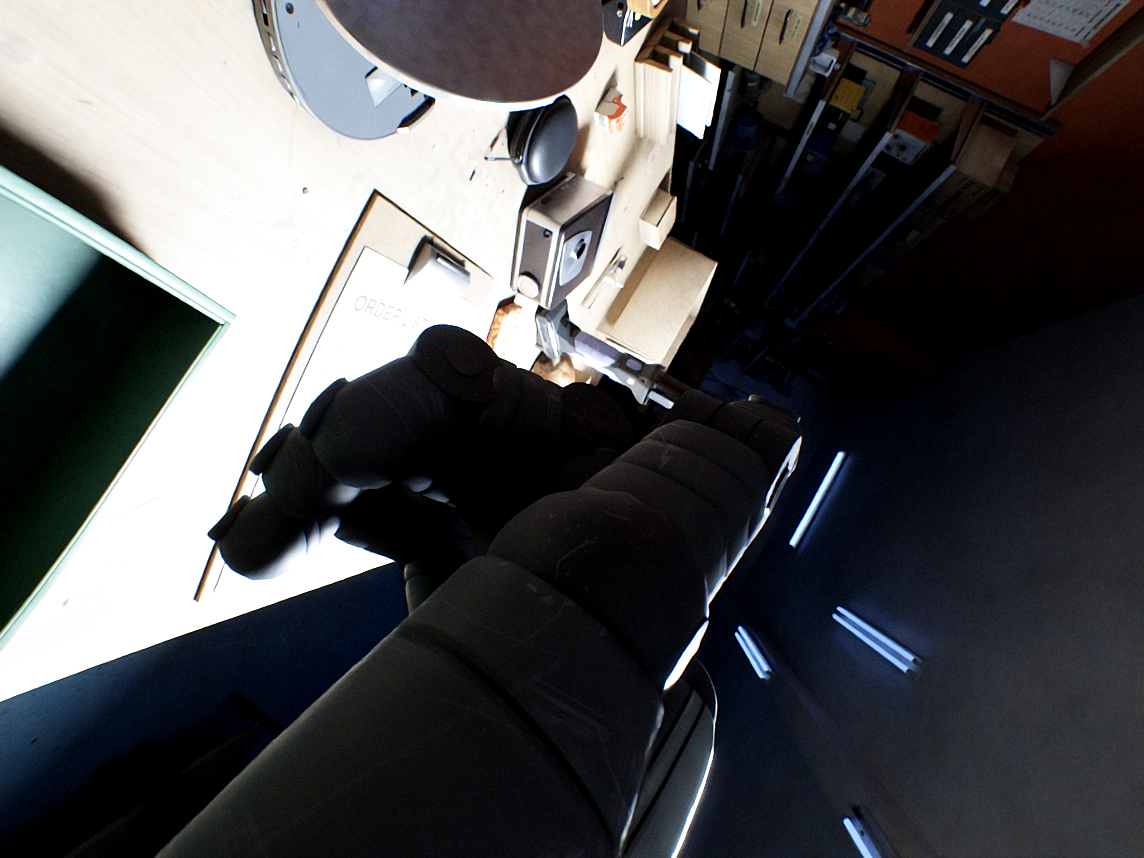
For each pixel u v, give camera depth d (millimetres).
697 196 3511
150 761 1633
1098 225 2239
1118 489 2018
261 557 92
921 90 2105
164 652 1558
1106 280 2492
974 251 2880
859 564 3984
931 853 1882
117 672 1401
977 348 3803
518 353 719
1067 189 2166
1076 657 1818
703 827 3793
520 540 58
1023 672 1997
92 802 1591
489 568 54
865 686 3000
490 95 187
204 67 176
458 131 340
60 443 192
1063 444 2453
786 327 5567
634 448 80
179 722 1828
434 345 90
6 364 165
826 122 2213
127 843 1519
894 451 4454
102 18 146
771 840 2928
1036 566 2230
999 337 3499
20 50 136
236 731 2319
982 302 3265
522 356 741
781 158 3087
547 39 200
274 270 263
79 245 167
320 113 223
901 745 2421
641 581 53
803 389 6873
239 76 189
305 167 244
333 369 350
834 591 4142
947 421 3779
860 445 5345
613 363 714
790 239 3918
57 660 248
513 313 585
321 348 327
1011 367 3259
